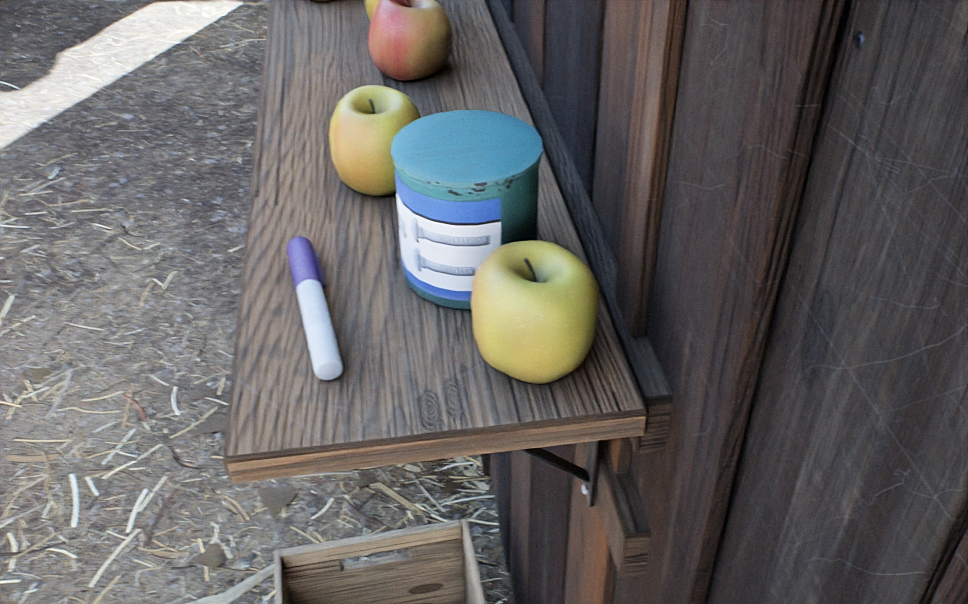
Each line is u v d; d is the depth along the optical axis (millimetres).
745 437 454
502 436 526
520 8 944
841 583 368
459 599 1583
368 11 932
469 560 1421
